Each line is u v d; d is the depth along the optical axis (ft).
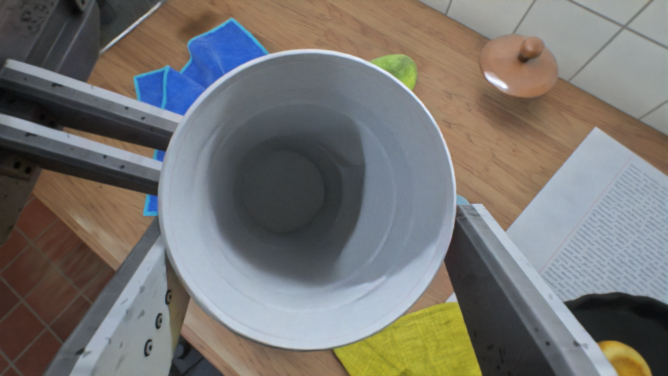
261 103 0.357
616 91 1.639
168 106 1.696
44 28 0.448
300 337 0.312
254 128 0.430
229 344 1.361
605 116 1.687
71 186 1.590
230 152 0.427
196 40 1.789
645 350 1.314
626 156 1.613
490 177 1.587
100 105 0.392
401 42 1.849
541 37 1.667
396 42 1.849
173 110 1.687
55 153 0.370
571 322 0.218
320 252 0.512
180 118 0.415
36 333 4.165
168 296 0.281
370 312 0.335
